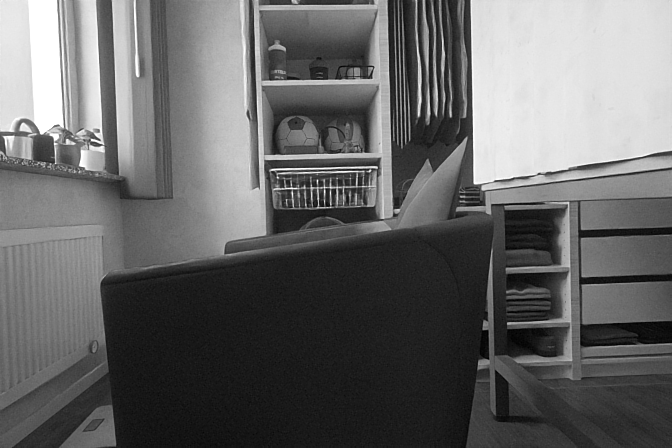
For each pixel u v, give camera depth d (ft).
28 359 4.377
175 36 7.342
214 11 7.365
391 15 5.940
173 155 7.383
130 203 7.364
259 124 5.531
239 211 7.459
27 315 4.380
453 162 2.552
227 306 2.139
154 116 6.619
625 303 5.840
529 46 3.583
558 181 3.277
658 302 5.862
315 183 7.429
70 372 5.697
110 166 6.980
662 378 5.805
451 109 5.732
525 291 5.853
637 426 4.593
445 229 2.227
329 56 7.246
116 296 2.148
